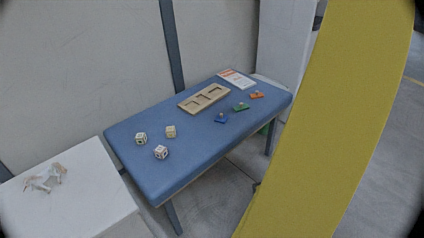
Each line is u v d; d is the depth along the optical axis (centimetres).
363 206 91.5
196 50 107.5
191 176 66.8
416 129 127.0
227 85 104.3
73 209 55.7
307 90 32.5
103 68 79.8
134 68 88.8
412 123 132.1
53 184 62.8
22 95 63.8
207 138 75.5
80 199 58.3
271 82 129.0
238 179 110.6
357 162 33.0
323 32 27.3
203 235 88.9
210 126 80.6
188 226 92.5
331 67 28.8
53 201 57.8
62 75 70.5
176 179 63.0
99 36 73.4
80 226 51.7
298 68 114.0
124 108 94.2
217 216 95.5
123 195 59.1
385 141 122.1
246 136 81.0
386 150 116.4
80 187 61.7
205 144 73.2
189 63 108.2
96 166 68.2
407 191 93.0
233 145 76.9
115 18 74.3
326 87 30.6
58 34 63.9
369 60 25.5
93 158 71.2
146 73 93.9
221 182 109.9
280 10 105.8
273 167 44.5
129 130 81.9
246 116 84.0
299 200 44.8
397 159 110.1
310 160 38.3
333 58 28.1
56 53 66.0
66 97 74.7
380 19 22.6
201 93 97.4
